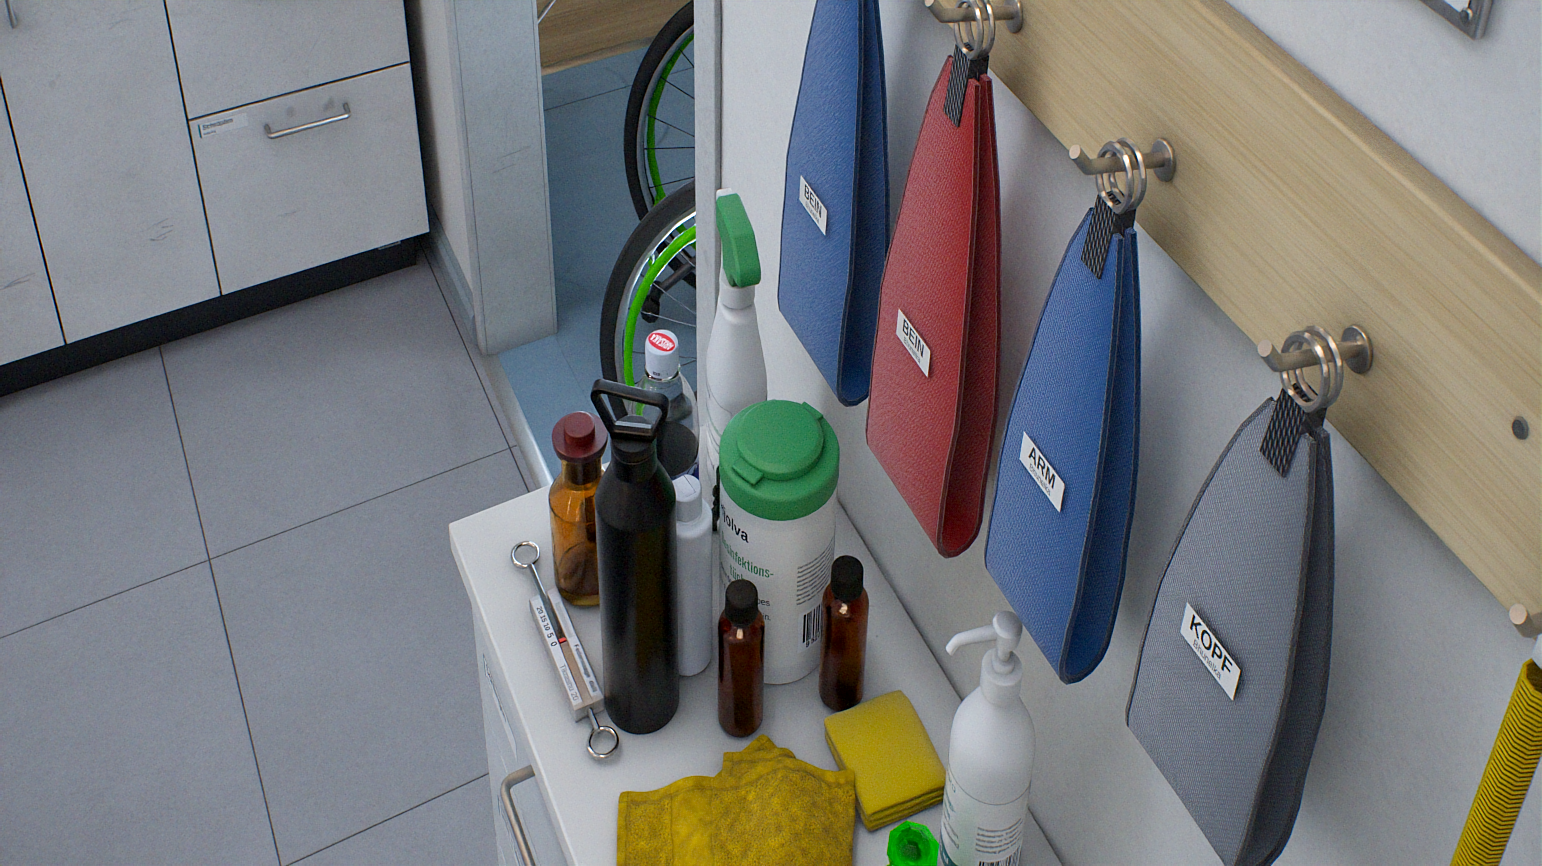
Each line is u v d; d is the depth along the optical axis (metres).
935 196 1.161
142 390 3.119
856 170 1.268
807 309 1.392
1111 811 1.255
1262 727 0.915
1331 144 0.849
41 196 2.881
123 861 2.397
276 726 2.572
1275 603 0.890
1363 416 0.870
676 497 1.369
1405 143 0.828
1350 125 0.840
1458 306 0.791
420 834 2.437
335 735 2.561
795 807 1.327
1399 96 0.825
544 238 3.134
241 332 3.244
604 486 1.308
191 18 2.861
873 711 1.416
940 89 1.135
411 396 3.119
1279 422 0.868
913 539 1.489
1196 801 0.985
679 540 1.377
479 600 1.529
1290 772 0.959
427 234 3.449
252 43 2.937
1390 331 0.838
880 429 1.303
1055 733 1.312
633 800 1.369
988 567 1.176
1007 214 1.209
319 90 3.043
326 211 3.170
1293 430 0.859
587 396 3.127
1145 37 0.977
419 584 2.784
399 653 2.678
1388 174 0.816
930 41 1.264
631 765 1.400
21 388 3.111
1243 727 0.929
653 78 3.039
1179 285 1.030
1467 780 0.882
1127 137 1.015
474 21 2.843
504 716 1.609
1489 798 0.785
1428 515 0.840
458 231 3.213
